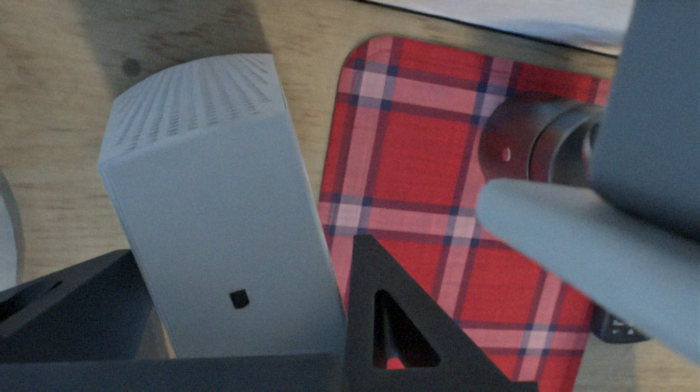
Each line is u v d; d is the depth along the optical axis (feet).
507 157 0.952
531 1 0.677
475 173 1.060
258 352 0.364
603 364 1.290
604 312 1.184
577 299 1.209
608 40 0.901
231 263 0.343
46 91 0.836
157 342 0.966
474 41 0.996
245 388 0.222
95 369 0.239
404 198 1.034
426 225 1.061
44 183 0.869
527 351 1.210
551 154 0.855
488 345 1.177
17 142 0.844
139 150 0.313
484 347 1.176
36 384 0.237
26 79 0.825
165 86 0.591
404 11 1.014
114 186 0.312
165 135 0.330
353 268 0.374
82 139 0.867
